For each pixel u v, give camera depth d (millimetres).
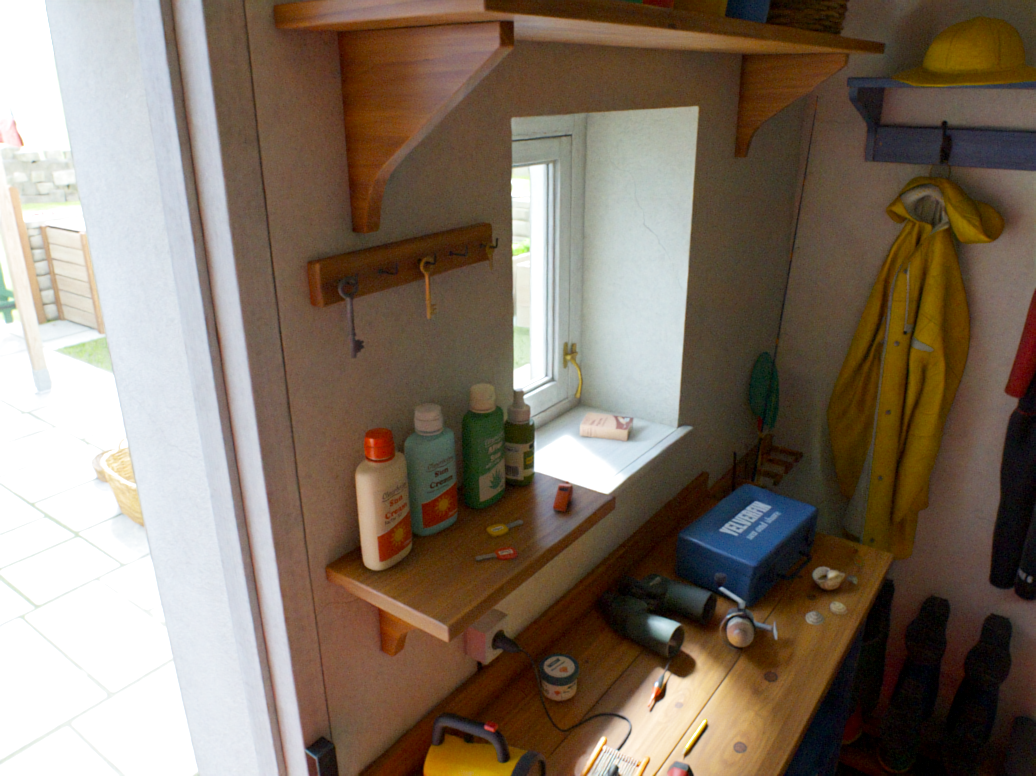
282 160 795
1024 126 1741
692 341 1734
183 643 1245
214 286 808
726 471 2104
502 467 1100
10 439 4433
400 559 970
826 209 2055
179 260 810
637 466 1591
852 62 1913
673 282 1665
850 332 2111
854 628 1487
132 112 889
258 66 750
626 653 1433
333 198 857
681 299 1665
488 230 1052
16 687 2579
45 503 3743
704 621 1506
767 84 1621
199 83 726
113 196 968
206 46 705
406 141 801
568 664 1338
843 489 2162
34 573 3198
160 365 1020
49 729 2408
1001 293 1868
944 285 1855
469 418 1047
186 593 1181
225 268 787
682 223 1613
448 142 984
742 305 1939
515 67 1057
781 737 1241
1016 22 1691
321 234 855
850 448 2141
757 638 1466
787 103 1609
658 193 1625
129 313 1030
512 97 1065
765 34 1057
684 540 1614
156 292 972
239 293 788
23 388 5192
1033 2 1662
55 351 5927
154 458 1110
